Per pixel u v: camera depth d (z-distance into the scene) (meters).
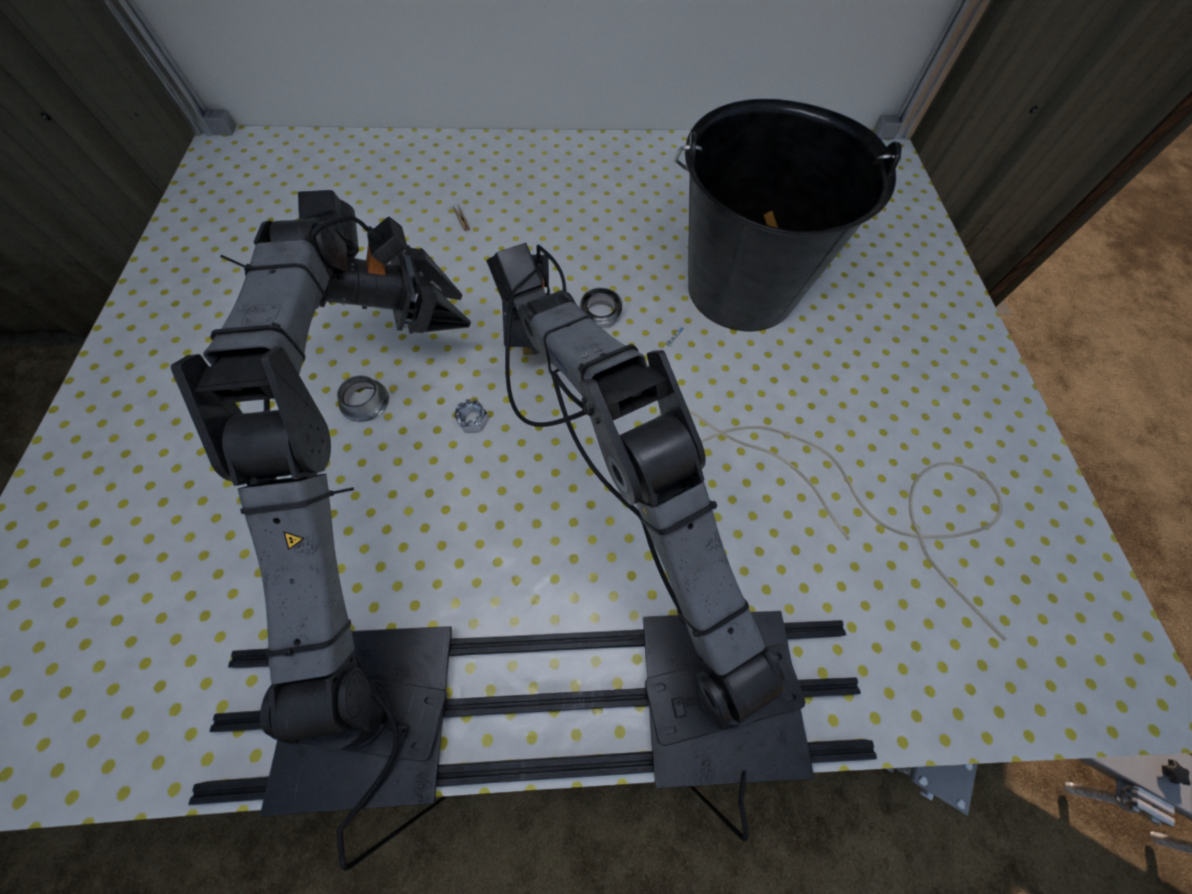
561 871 1.162
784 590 0.708
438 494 0.756
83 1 0.990
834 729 0.632
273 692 0.472
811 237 0.683
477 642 0.645
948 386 0.878
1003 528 0.762
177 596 0.678
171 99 1.050
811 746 0.605
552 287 0.953
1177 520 1.613
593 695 0.622
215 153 1.093
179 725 0.611
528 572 0.707
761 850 1.192
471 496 0.756
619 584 0.704
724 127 0.798
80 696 0.622
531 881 1.152
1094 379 1.857
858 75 1.106
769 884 1.164
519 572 0.707
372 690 0.546
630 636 0.658
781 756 0.594
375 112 1.126
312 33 0.991
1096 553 0.749
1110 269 2.121
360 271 0.654
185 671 0.638
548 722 0.625
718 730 0.595
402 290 0.682
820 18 1.008
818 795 1.245
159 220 0.995
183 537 0.714
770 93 1.129
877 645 0.679
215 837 1.171
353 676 0.507
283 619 0.478
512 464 0.782
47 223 1.383
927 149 1.358
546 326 0.548
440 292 0.779
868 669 0.665
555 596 0.694
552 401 0.837
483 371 0.860
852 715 0.640
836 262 1.008
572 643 0.648
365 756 0.581
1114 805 1.260
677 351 0.894
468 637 0.666
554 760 0.590
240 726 0.595
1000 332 0.938
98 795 0.579
